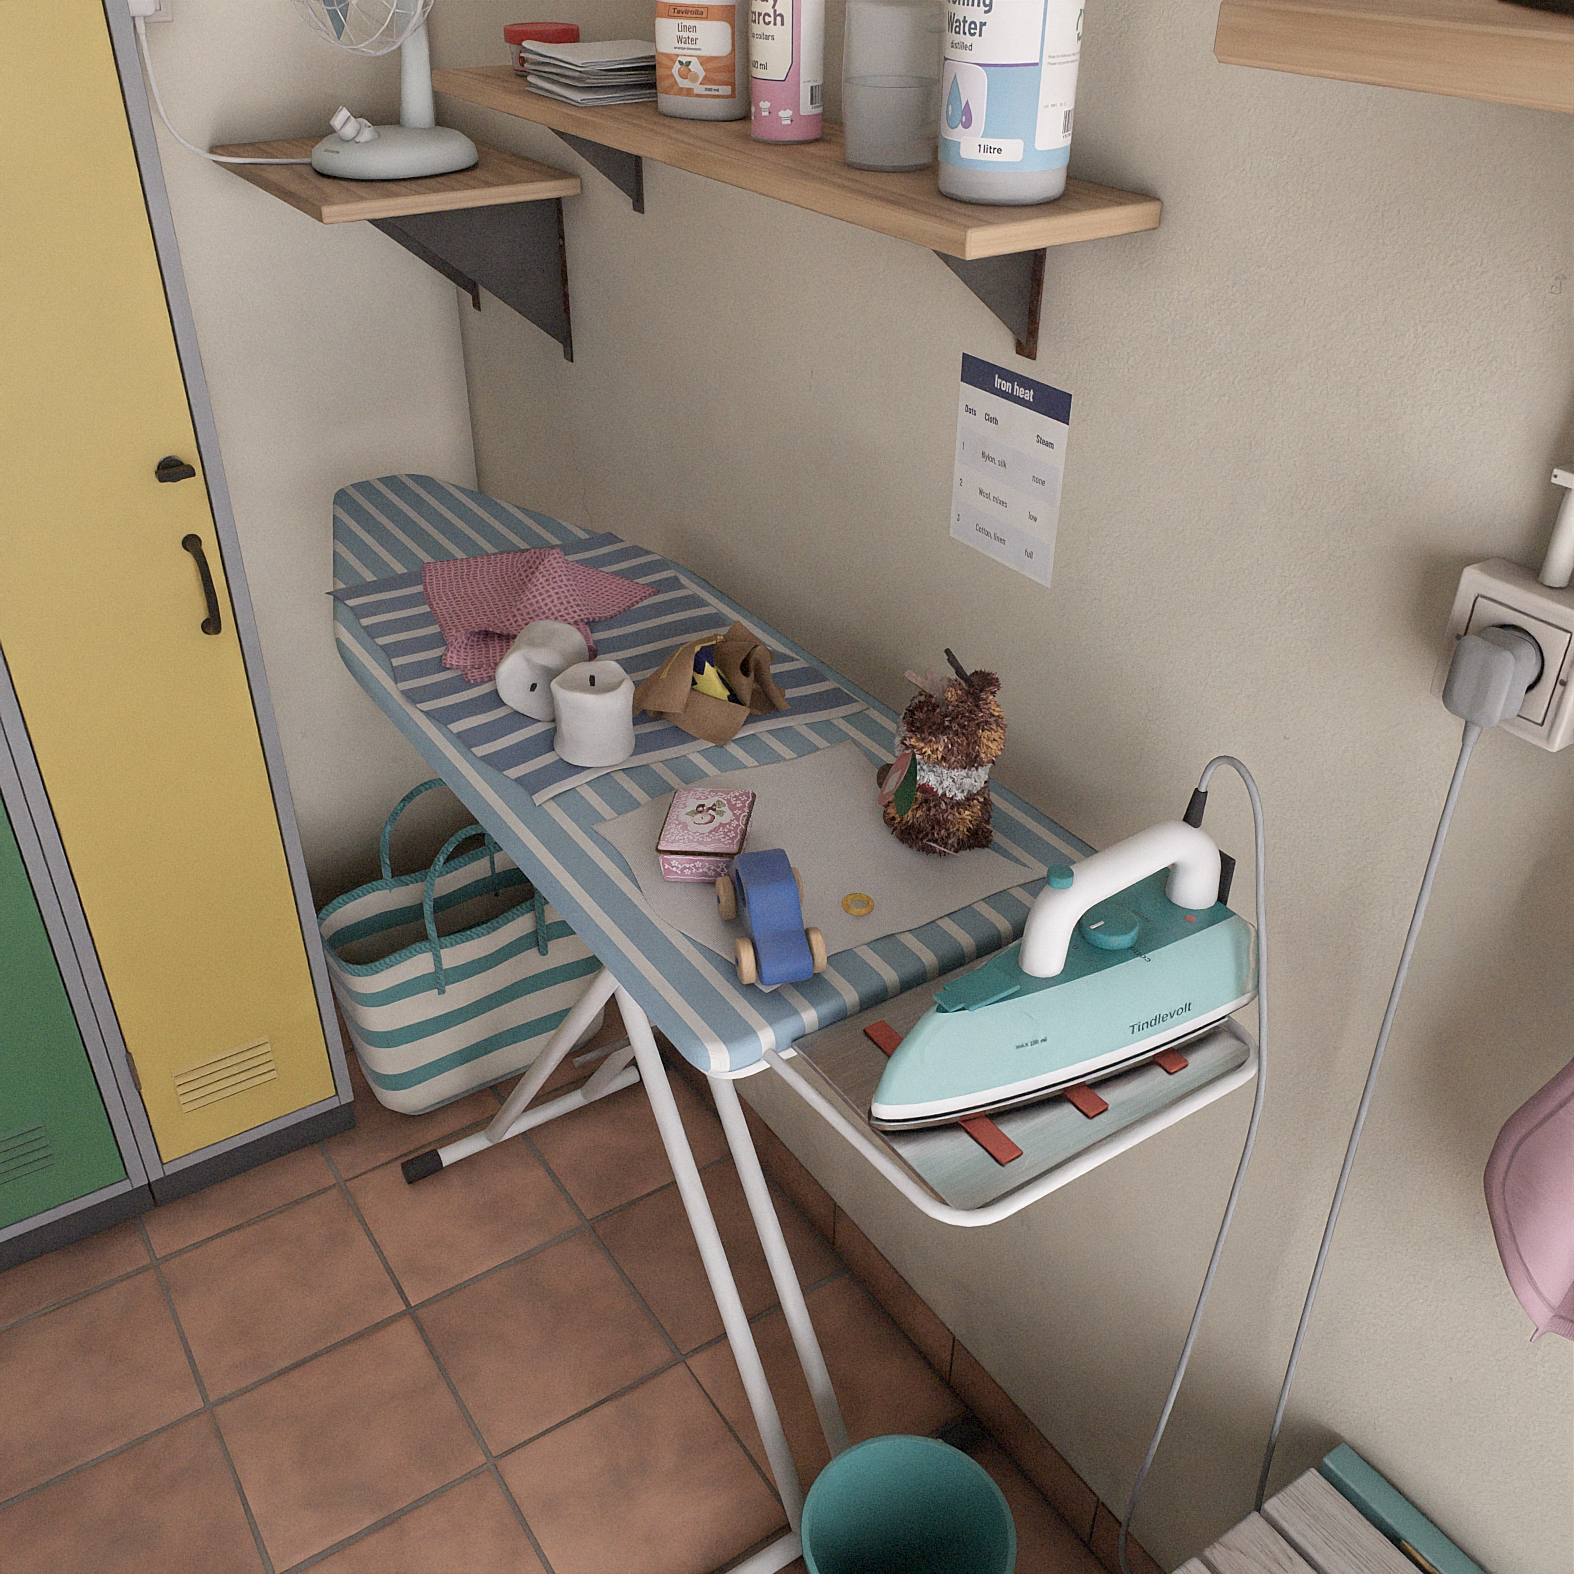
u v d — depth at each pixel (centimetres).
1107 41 99.3
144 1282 189.9
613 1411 174.6
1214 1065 101.5
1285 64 46.2
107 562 156.5
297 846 185.0
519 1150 209.5
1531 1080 95.4
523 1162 207.6
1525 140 78.2
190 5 174.1
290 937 190.6
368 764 234.4
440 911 218.8
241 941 186.8
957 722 113.1
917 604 136.7
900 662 141.9
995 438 120.5
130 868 173.9
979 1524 144.7
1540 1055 94.3
